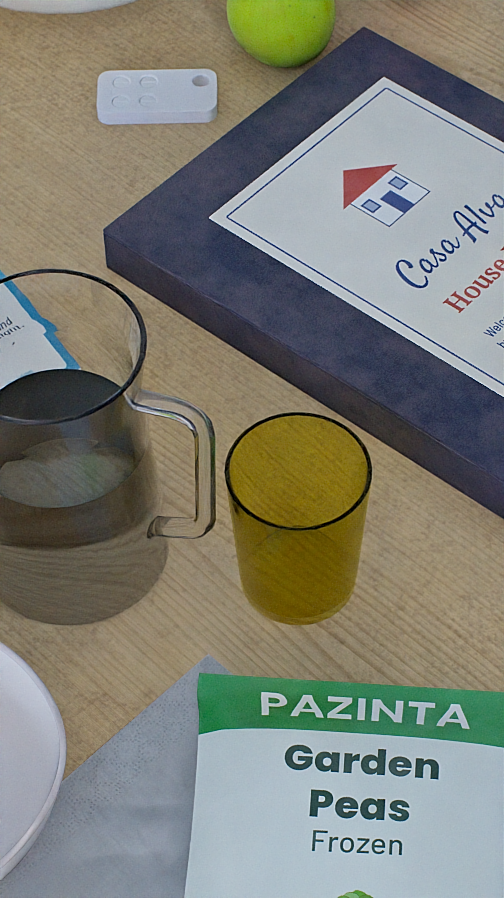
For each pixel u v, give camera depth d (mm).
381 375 1191
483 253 1255
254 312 1220
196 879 1014
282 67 1381
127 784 1076
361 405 1193
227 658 1120
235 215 1270
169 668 1117
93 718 1100
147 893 1039
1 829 1044
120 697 1107
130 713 1101
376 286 1235
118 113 1353
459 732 1056
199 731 1068
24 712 1053
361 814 1019
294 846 1011
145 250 1250
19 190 1328
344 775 1034
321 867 1003
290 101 1338
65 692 1110
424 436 1170
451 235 1264
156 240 1256
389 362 1198
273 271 1242
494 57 1393
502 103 1342
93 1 1366
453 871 1000
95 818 1065
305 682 1085
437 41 1403
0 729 1066
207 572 1153
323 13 1355
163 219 1267
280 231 1263
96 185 1329
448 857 1005
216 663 1118
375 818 1018
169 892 1040
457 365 1197
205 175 1292
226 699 1078
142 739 1091
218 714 1069
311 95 1342
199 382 1233
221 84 1382
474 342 1209
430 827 1014
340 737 1051
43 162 1342
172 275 1242
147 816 1065
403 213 1275
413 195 1285
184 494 1185
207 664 1118
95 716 1101
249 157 1304
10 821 1044
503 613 1134
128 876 1045
